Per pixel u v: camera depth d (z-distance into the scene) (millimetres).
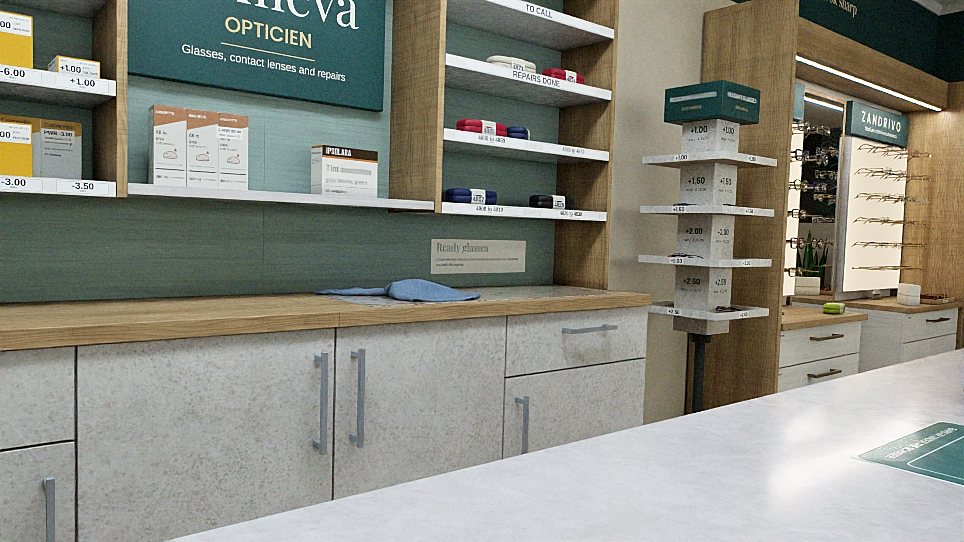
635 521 407
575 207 2458
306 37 1863
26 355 1182
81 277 1593
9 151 1309
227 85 1741
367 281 2063
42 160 1464
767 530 400
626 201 2809
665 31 2896
